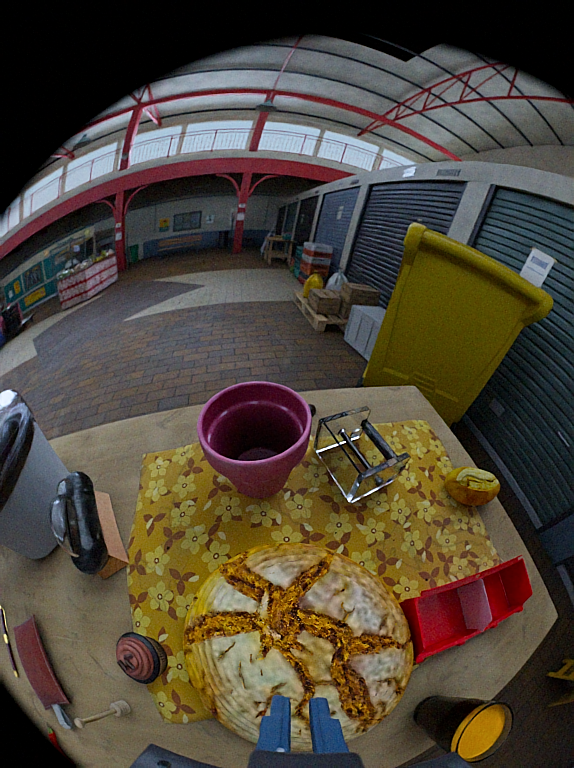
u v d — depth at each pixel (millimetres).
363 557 316
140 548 230
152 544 241
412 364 1427
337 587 223
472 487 381
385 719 166
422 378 1456
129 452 309
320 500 358
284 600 199
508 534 394
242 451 358
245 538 292
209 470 338
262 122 1980
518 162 2696
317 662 161
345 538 328
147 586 204
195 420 391
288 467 260
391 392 587
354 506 365
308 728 115
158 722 84
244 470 227
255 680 136
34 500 116
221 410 292
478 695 189
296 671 152
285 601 198
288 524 321
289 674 147
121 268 4156
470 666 225
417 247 807
